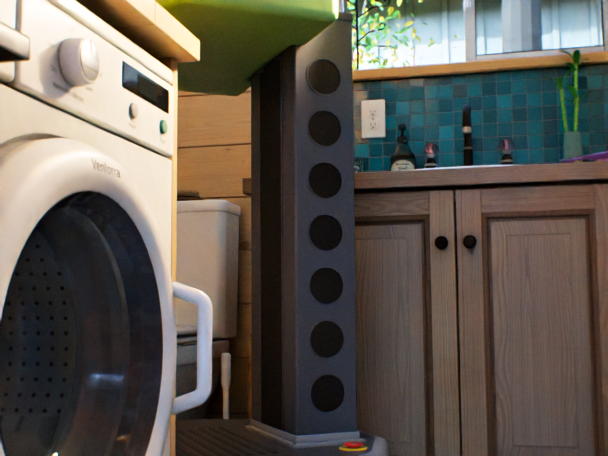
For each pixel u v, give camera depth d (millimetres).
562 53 2418
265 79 1592
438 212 1907
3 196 683
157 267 976
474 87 2362
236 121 2530
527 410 1826
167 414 982
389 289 1919
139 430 947
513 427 1829
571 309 1822
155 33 1071
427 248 1908
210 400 2372
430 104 2387
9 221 676
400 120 2403
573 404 1805
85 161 803
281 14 1305
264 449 1377
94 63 869
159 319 989
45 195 726
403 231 1929
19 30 774
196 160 2549
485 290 1870
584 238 1838
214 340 2291
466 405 1855
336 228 1462
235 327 2406
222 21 1331
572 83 2301
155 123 1082
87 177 806
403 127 2314
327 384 1429
